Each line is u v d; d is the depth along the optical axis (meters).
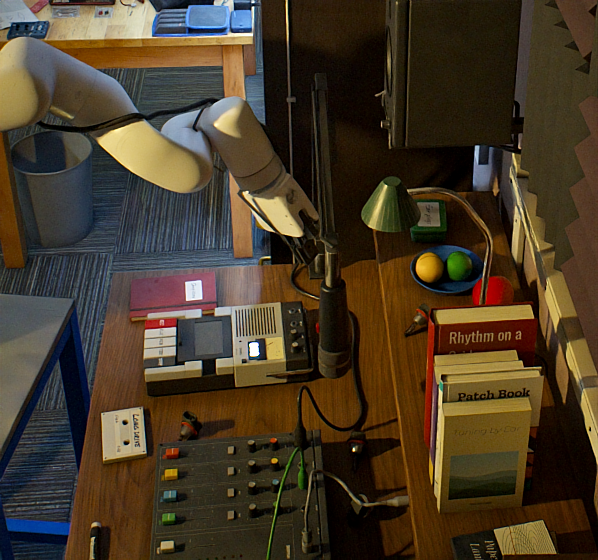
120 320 2.006
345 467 1.754
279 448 1.716
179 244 3.388
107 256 3.317
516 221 1.961
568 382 1.679
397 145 1.764
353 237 2.264
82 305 3.127
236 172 1.748
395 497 1.579
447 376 1.451
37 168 3.397
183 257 3.337
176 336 1.912
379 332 2.024
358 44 2.065
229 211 3.545
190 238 3.416
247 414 1.835
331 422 1.832
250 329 1.932
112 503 1.663
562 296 1.641
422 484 1.551
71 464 2.647
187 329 1.922
